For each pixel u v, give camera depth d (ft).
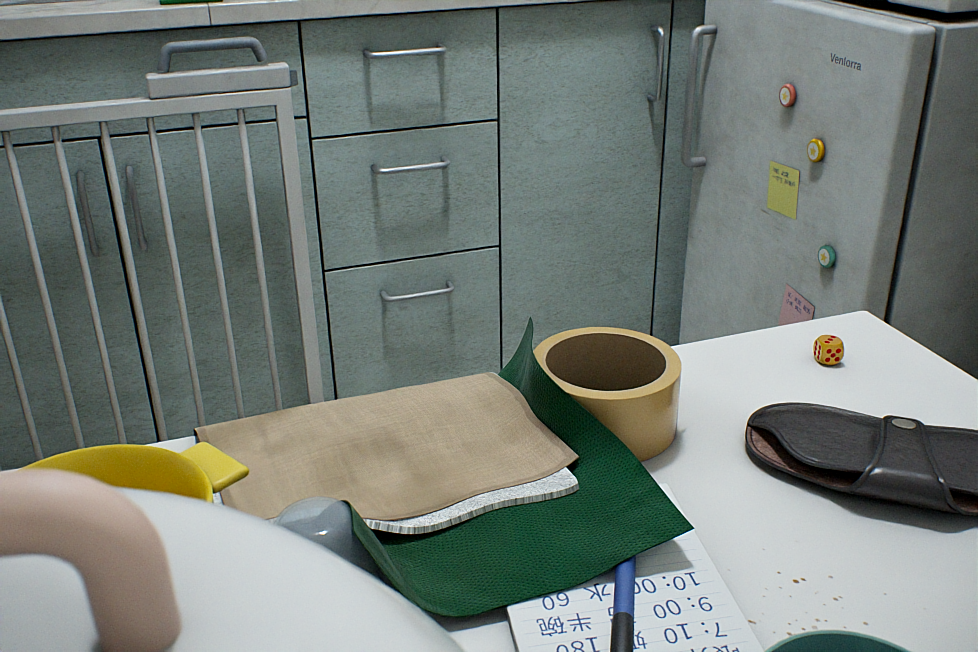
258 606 0.541
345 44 4.918
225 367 5.434
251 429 1.893
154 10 4.492
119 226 4.680
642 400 1.773
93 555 0.468
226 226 5.101
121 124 4.713
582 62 5.399
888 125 4.000
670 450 1.871
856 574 1.548
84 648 0.505
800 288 4.762
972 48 3.937
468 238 5.615
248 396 5.558
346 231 5.342
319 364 5.325
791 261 4.797
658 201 5.952
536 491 1.698
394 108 5.144
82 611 0.532
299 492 1.705
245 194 5.065
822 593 1.510
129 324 5.143
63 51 4.492
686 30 5.533
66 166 4.484
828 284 4.548
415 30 5.009
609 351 2.014
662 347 1.937
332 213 5.271
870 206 4.185
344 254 5.394
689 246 5.742
